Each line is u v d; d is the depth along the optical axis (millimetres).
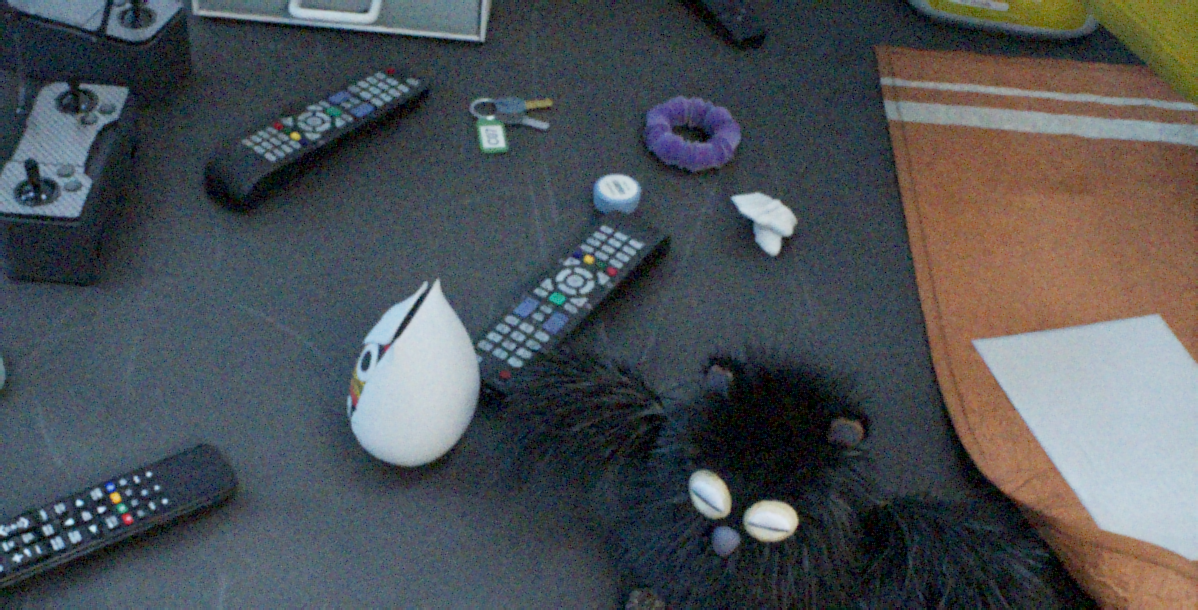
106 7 1220
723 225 1218
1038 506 1012
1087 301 1168
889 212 1240
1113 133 1327
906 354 1122
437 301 973
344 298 1137
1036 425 1069
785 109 1335
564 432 923
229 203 1199
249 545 970
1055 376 1105
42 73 1309
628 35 1407
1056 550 965
